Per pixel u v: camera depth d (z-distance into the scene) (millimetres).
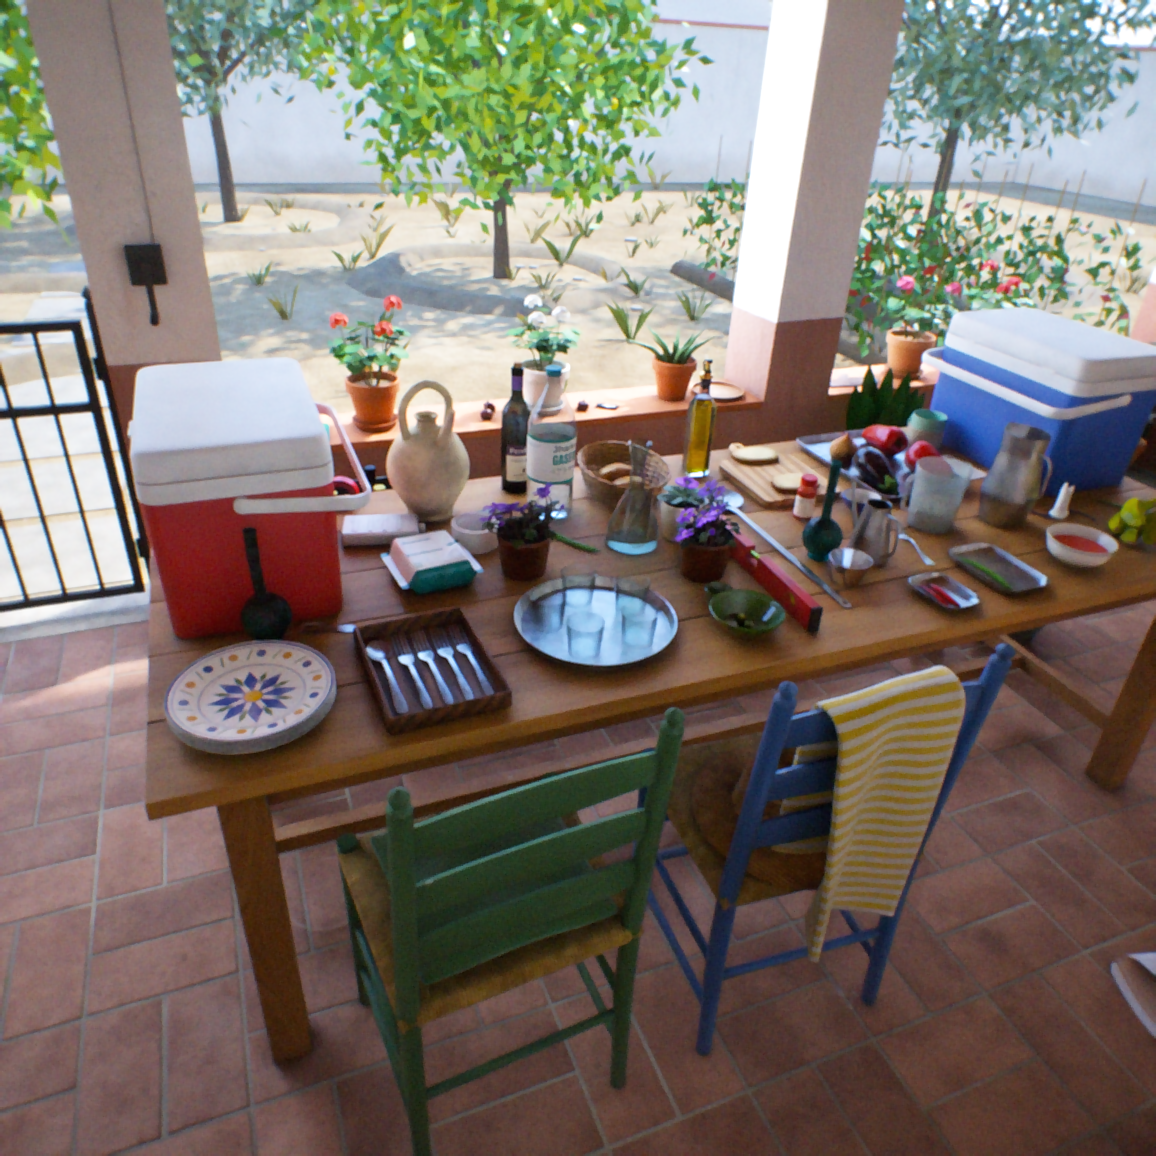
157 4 2120
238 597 1527
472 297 6525
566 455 1901
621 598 1706
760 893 1515
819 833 1449
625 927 1431
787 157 3009
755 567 1790
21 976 1783
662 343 3256
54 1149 1511
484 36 6449
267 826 1368
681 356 3236
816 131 2911
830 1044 1736
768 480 2183
